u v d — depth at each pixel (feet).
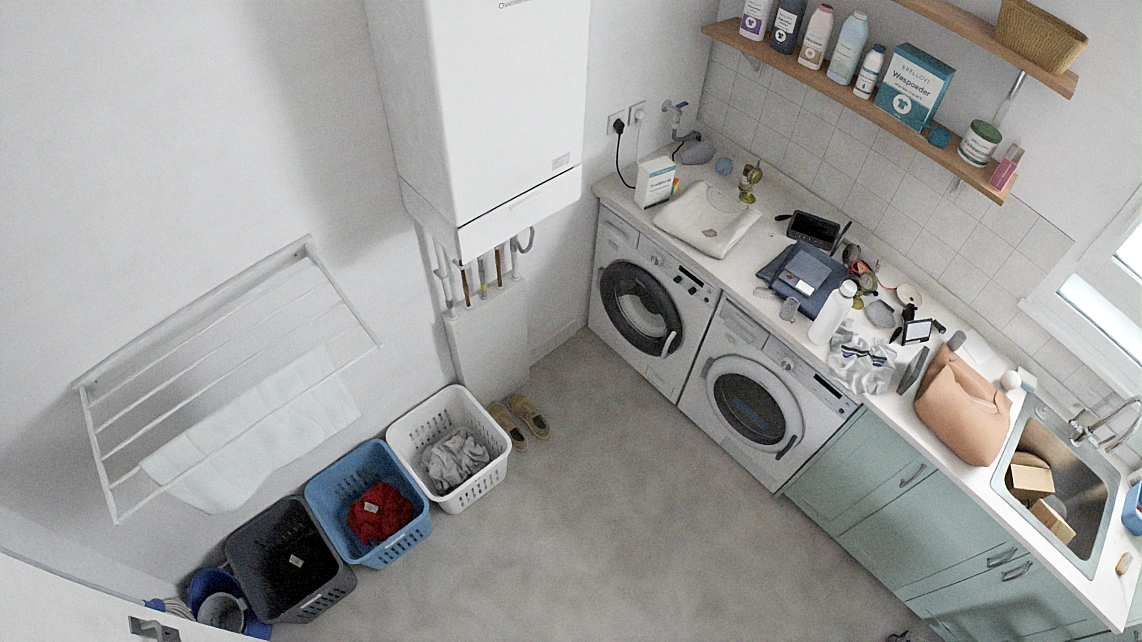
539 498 7.292
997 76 3.951
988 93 4.111
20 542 3.149
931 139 4.330
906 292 5.750
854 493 5.891
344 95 3.653
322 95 3.525
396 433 6.897
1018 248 4.605
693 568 6.732
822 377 5.407
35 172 2.319
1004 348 5.233
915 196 5.342
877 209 5.835
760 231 6.246
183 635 3.478
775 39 5.188
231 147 3.263
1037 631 4.306
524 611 6.353
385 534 6.452
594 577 6.650
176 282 3.544
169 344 3.794
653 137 6.898
